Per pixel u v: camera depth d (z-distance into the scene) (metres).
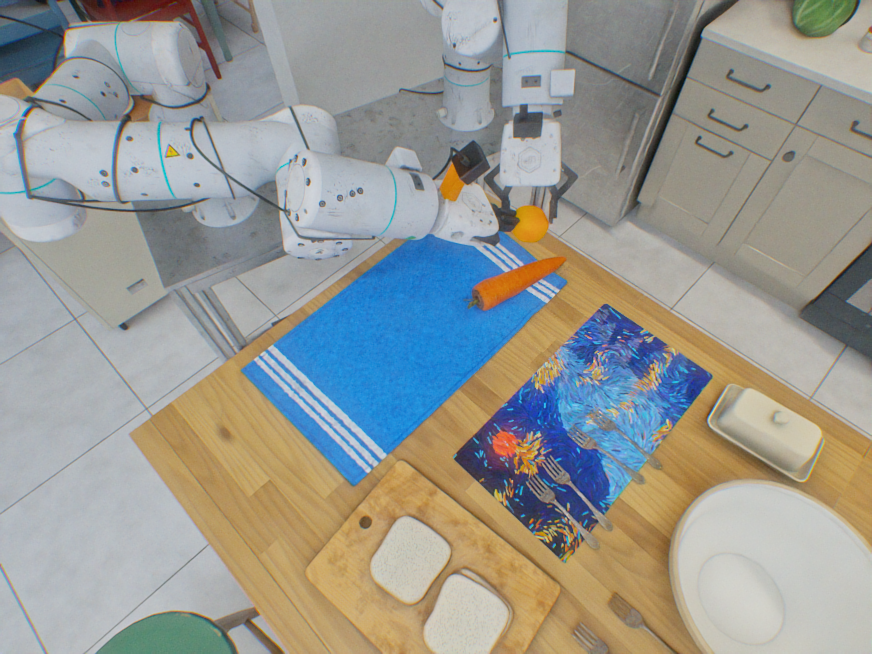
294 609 0.818
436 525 0.865
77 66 0.863
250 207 1.274
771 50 1.625
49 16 2.350
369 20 1.907
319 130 0.754
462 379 1.025
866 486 0.911
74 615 1.629
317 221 0.657
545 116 1.471
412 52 2.150
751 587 0.820
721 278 2.300
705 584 0.822
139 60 0.938
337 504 0.903
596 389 1.013
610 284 1.151
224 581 1.673
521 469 0.930
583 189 2.388
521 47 0.790
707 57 1.768
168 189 0.721
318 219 0.654
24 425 1.966
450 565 0.832
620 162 2.076
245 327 2.190
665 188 2.212
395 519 0.871
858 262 1.819
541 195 1.644
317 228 0.677
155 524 1.769
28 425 1.966
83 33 0.931
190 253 1.213
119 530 1.761
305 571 0.831
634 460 0.937
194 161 0.706
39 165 0.677
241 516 0.894
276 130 0.736
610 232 2.453
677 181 2.150
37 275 2.349
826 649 0.741
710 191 2.074
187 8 2.798
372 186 0.674
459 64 1.302
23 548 1.735
